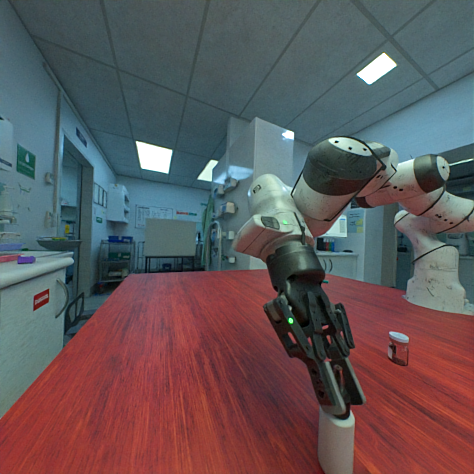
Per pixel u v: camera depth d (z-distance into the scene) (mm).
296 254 228
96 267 3005
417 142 1737
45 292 594
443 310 599
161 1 1084
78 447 177
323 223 310
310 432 200
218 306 565
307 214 307
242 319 479
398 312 575
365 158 233
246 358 321
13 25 1155
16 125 1210
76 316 1394
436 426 212
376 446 189
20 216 1278
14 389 475
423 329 462
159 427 199
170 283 826
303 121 2106
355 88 1634
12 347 463
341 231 2117
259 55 1377
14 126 1194
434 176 428
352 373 180
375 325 474
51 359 647
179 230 2760
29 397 229
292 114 1999
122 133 2500
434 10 1077
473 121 1431
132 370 282
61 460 167
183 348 343
